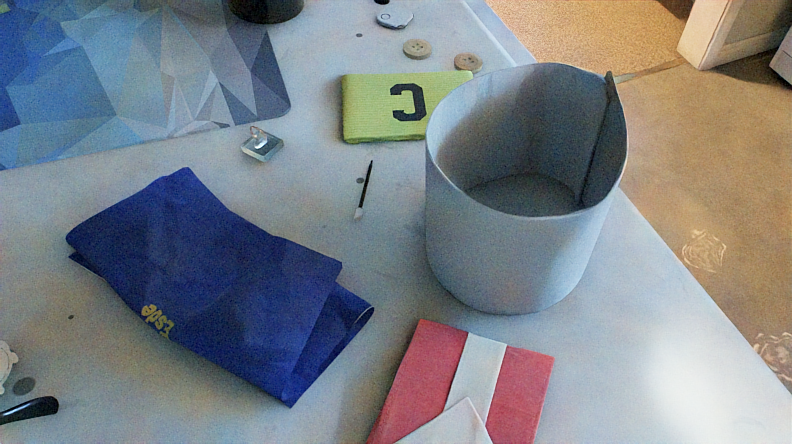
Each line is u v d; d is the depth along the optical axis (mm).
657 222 1623
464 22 646
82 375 364
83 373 365
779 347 1426
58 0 576
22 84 502
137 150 478
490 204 491
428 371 384
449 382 381
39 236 419
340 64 576
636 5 2306
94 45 543
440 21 641
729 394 412
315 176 485
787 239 1647
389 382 386
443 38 623
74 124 482
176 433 350
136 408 356
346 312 397
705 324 445
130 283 392
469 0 707
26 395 353
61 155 461
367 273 435
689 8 2343
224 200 459
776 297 1517
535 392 386
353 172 493
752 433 397
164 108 506
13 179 446
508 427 368
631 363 417
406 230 463
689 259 1558
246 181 473
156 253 405
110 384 363
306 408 369
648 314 444
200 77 535
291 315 371
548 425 382
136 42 553
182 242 415
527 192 504
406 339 406
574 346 420
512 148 485
